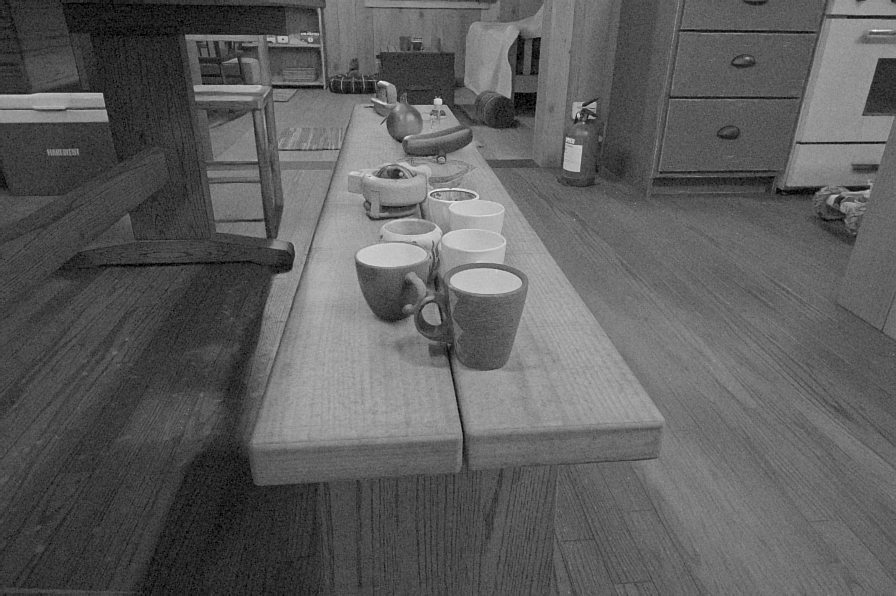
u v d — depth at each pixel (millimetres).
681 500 984
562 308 589
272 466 406
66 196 1237
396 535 686
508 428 419
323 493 650
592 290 1733
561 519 943
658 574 853
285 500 972
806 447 1110
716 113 2476
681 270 1880
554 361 498
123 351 1389
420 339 528
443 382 467
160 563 858
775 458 1081
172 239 1816
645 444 435
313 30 6131
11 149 2432
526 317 570
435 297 481
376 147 1279
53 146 2445
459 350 485
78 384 1264
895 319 1481
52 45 468
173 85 1638
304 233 2145
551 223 2287
